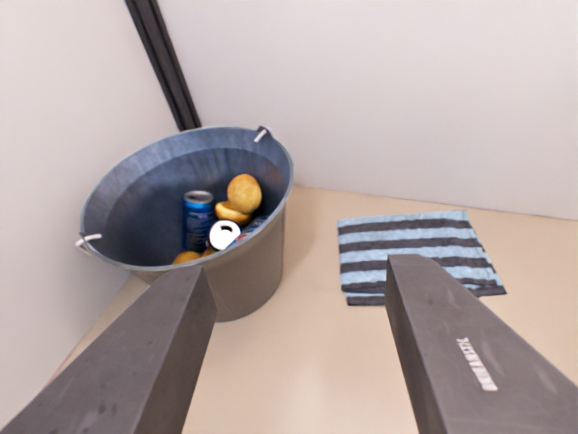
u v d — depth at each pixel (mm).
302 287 621
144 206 601
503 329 85
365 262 623
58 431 75
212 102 725
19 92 448
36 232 498
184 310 103
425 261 110
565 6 430
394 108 603
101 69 558
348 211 743
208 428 477
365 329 550
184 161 625
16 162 458
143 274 433
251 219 710
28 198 480
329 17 529
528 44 472
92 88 548
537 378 74
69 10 494
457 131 597
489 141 591
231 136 602
